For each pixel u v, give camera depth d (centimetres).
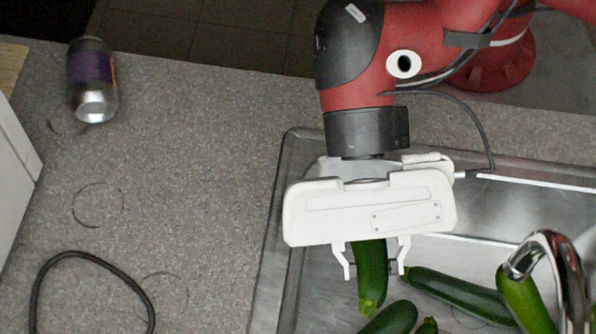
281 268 91.9
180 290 90.3
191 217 95.4
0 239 87.6
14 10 170.9
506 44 120.2
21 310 88.5
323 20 78.5
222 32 229.2
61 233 93.7
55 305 88.9
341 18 76.8
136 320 88.3
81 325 87.8
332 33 77.2
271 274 91.5
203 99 104.9
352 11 76.6
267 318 88.6
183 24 230.3
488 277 110.8
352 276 82.3
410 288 109.5
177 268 91.8
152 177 98.2
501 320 103.8
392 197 81.0
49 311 88.5
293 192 79.8
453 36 81.6
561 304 53.6
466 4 80.8
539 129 104.1
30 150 92.3
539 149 102.4
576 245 110.4
